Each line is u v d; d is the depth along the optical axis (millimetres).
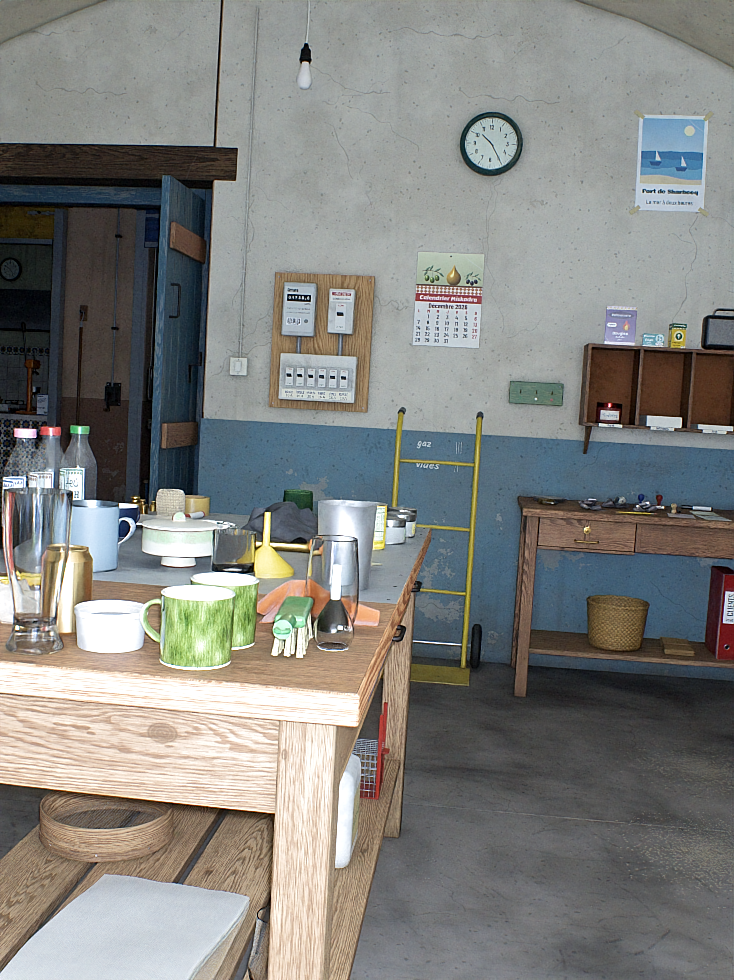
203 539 1925
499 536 4731
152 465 4449
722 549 4088
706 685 4558
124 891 1856
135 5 4723
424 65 4596
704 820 3005
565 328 4621
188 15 4699
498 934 2288
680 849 2792
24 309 11617
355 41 4622
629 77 4497
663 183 4517
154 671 1220
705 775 3392
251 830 2251
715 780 3348
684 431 4404
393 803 2770
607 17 4486
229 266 4774
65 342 8076
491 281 4642
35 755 1280
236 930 1785
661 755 3577
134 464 7992
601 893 2511
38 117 4821
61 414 8129
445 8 4564
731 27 4092
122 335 8018
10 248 12066
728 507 4600
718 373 4551
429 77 4598
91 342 8052
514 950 2221
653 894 2517
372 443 4763
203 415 4851
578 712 4049
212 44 4697
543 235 4598
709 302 4539
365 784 2554
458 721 3854
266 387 4802
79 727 1270
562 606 4724
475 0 4546
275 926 1251
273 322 4750
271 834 2237
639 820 2985
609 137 4529
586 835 2860
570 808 3054
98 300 8017
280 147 4701
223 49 4693
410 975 2101
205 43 4701
